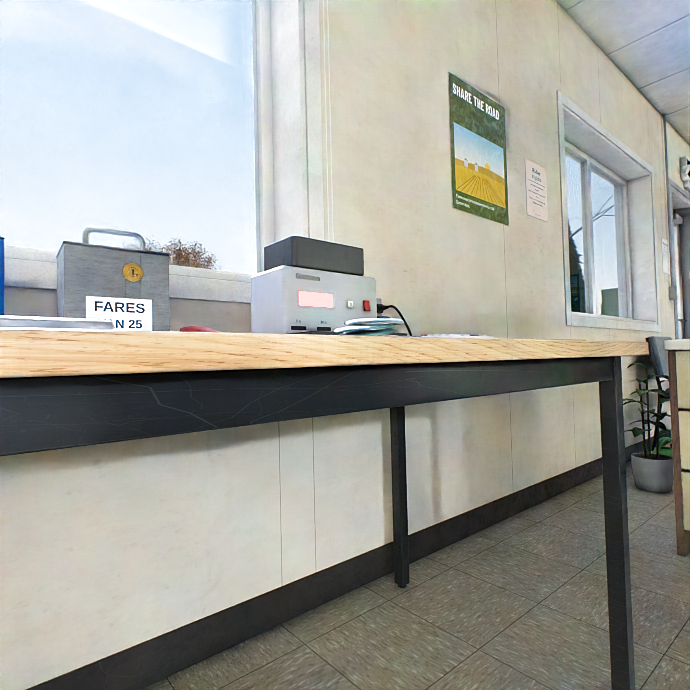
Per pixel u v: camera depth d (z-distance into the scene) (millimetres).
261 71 1437
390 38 1605
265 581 1199
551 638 1133
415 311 1635
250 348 345
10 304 867
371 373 488
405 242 1614
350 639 1148
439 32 1796
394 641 1136
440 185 1761
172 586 1043
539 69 2347
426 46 1738
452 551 1654
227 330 1156
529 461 2122
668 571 1464
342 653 1094
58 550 902
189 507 1075
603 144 2960
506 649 1094
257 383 398
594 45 2852
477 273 1902
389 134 1582
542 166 2326
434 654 1082
